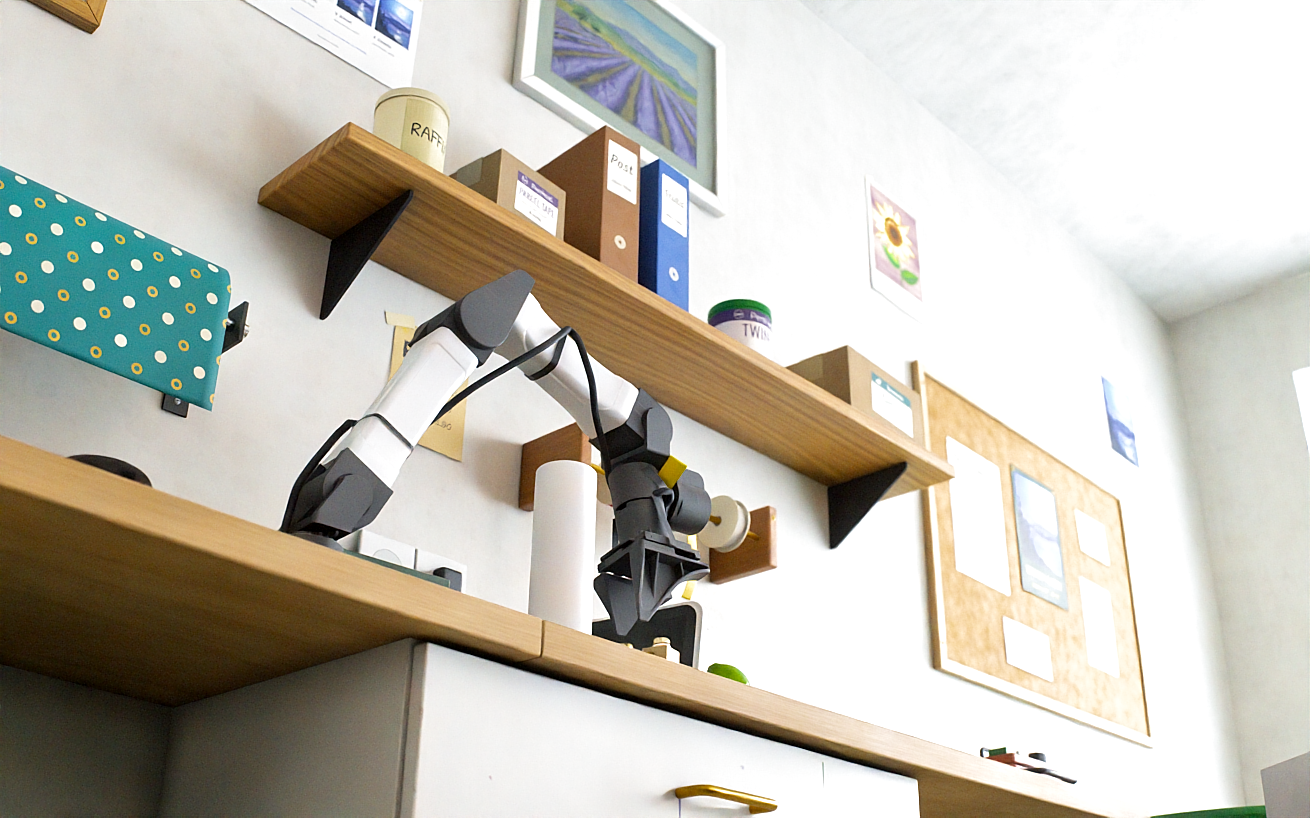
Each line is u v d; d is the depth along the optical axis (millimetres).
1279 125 3319
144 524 935
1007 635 2770
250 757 1245
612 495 1535
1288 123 3310
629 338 1998
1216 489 3906
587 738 1216
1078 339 3593
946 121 3365
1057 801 1761
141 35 1653
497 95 2129
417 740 1082
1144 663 3233
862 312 2764
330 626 1112
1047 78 3205
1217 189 3573
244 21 1787
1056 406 3345
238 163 1708
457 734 1111
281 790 1189
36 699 1281
